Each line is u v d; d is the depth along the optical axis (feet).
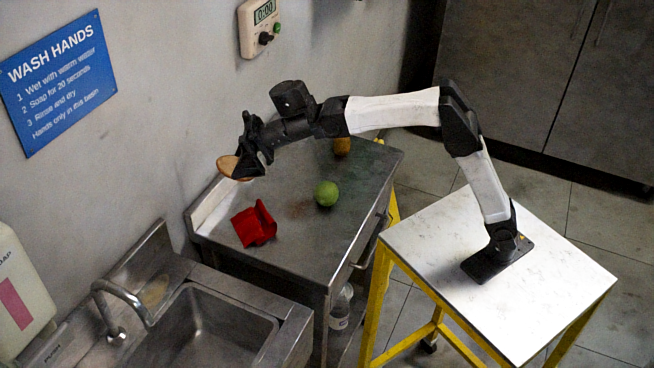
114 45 2.787
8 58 2.181
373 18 7.016
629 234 8.111
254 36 3.961
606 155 8.302
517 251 3.943
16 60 2.219
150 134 3.336
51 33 2.358
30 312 2.314
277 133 3.457
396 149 4.948
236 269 4.453
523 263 3.897
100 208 3.094
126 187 3.269
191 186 4.009
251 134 3.403
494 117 8.804
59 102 2.530
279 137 3.464
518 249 3.966
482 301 3.633
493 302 3.627
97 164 2.955
